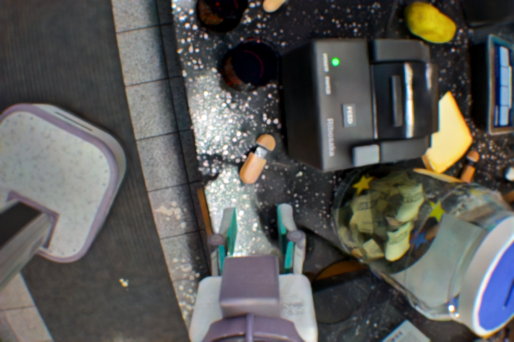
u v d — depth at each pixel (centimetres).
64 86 101.2
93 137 84.1
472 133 52.0
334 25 41.6
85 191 85.9
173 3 36.1
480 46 49.0
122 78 106.0
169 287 126.0
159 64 108.5
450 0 45.5
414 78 31.3
